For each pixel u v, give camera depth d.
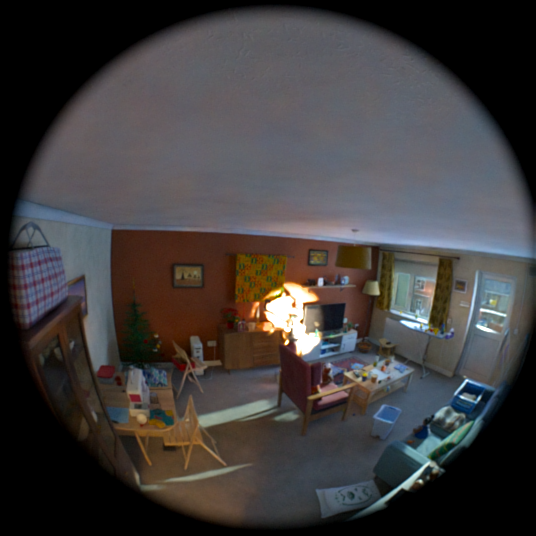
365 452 1.930
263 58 0.177
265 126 0.361
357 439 2.187
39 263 0.632
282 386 2.900
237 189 0.903
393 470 1.274
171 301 3.611
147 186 0.807
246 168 0.622
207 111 0.302
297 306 3.885
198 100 0.265
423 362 3.918
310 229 2.986
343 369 4.086
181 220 2.492
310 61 0.178
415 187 0.595
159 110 0.277
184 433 1.712
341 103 0.261
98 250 2.442
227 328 3.810
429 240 2.515
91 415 0.852
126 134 0.339
